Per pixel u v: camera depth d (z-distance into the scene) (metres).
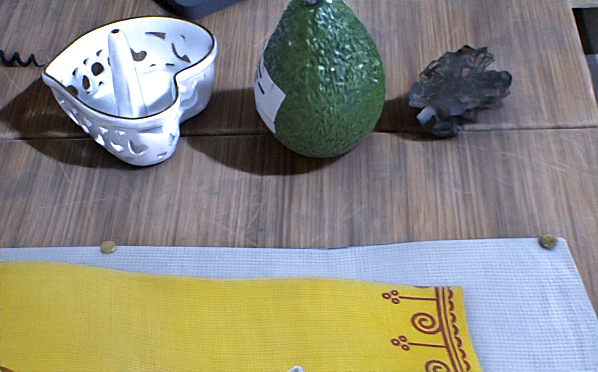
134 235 0.554
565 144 0.587
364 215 0.556
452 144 0.591
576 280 0.508
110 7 0.702
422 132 0.600
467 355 0.474
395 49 0.655
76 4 0.707
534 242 0.527
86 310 0.504
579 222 0.545
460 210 0.555
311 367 0.475
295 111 0.542
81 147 0.605
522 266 0.517
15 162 0.599
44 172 0.592
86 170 0.591
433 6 0.685
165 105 0.620
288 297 0.503
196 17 0.686
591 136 0.590
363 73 0.541
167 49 0.633
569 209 0.552
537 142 0.589
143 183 0.582
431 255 0.524
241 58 0.656
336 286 0.506
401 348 0.478
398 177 0.575
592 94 0.616
